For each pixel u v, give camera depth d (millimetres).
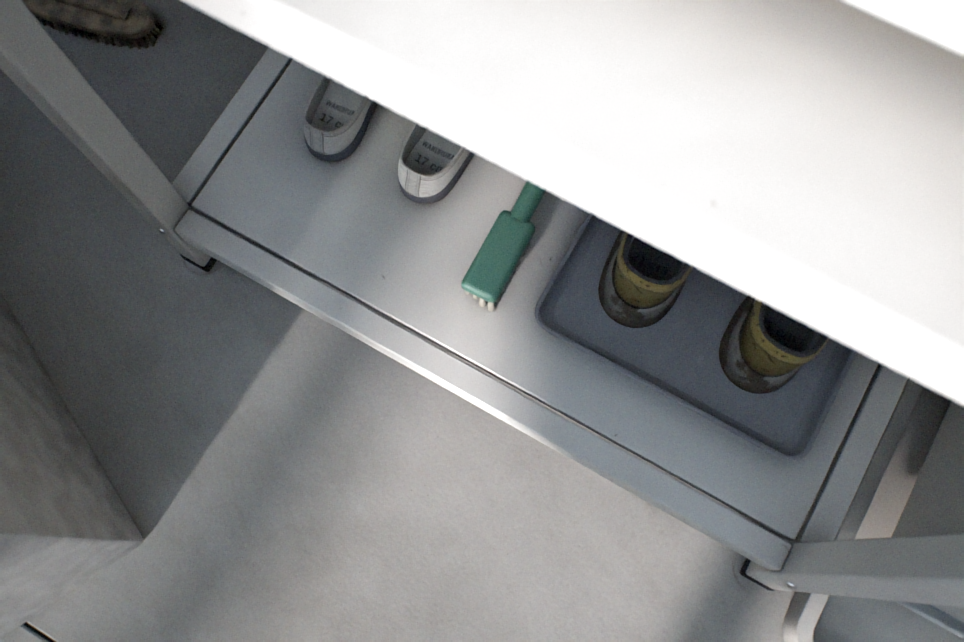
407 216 793
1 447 663
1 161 937
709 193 252
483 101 261
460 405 864
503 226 753
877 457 801
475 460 850
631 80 262
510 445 853
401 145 811
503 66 264
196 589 822
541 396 749
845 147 256
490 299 738
